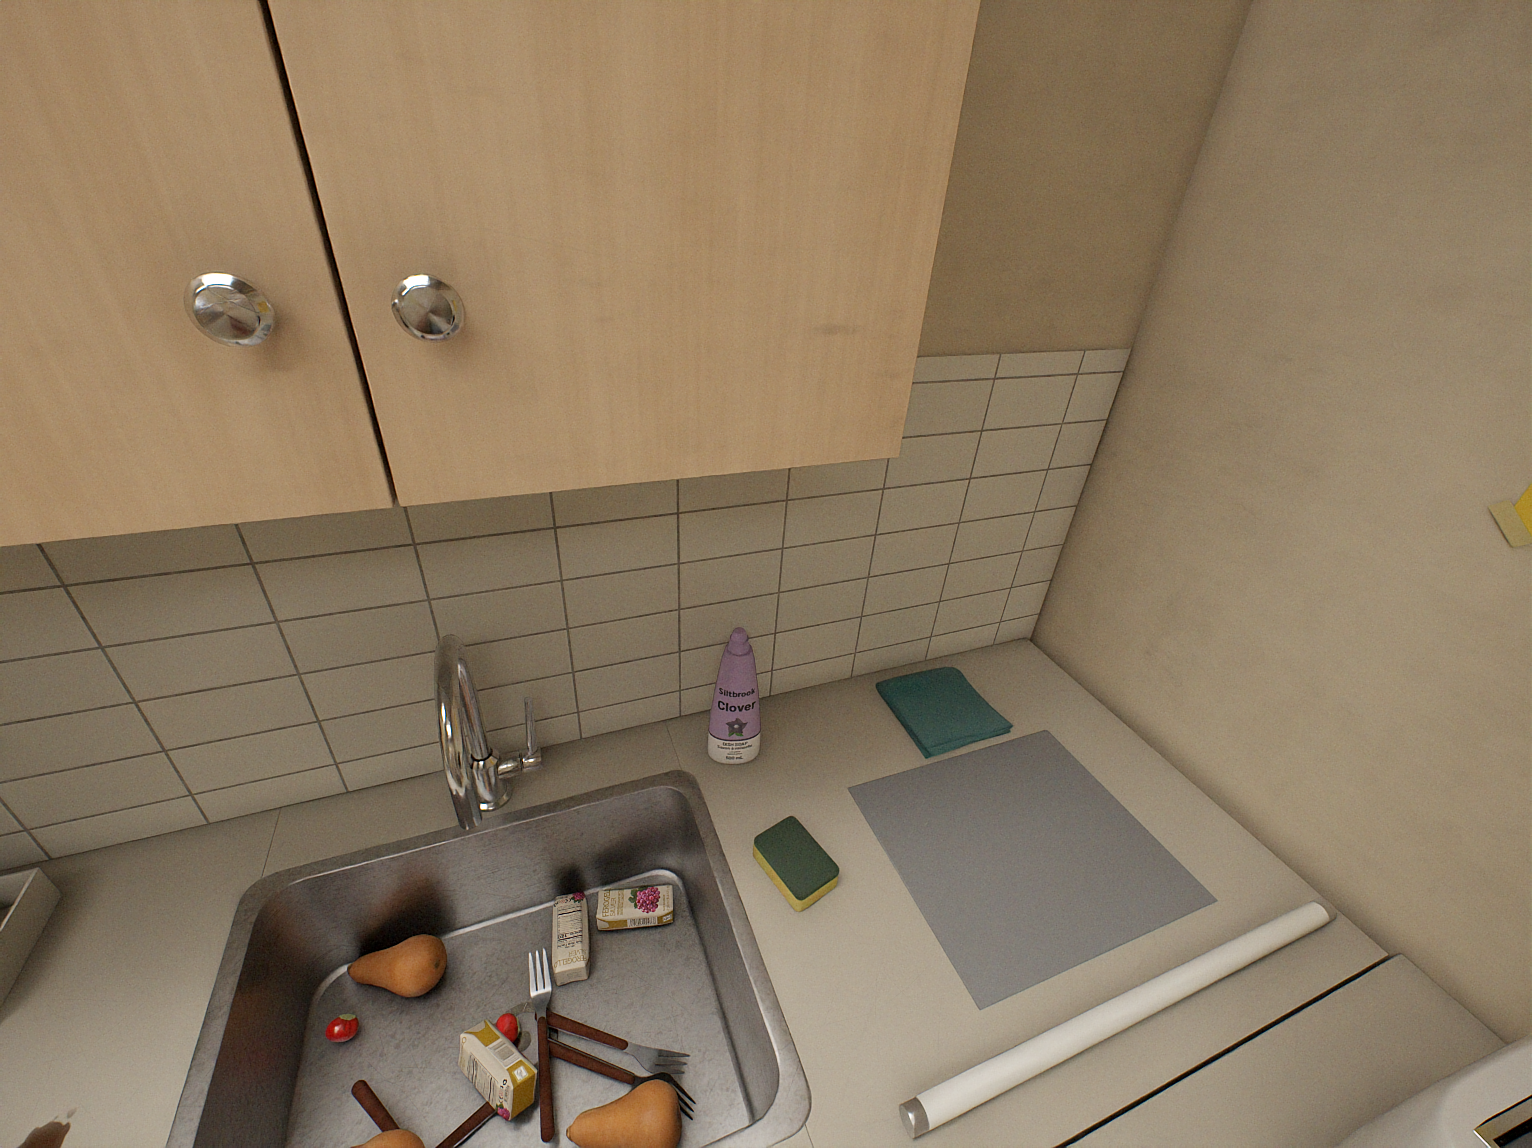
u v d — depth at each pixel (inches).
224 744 29.70
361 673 30.38
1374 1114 24.25
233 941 26.96
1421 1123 18.25
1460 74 23.99
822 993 26.67
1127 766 38.25
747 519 33.89
